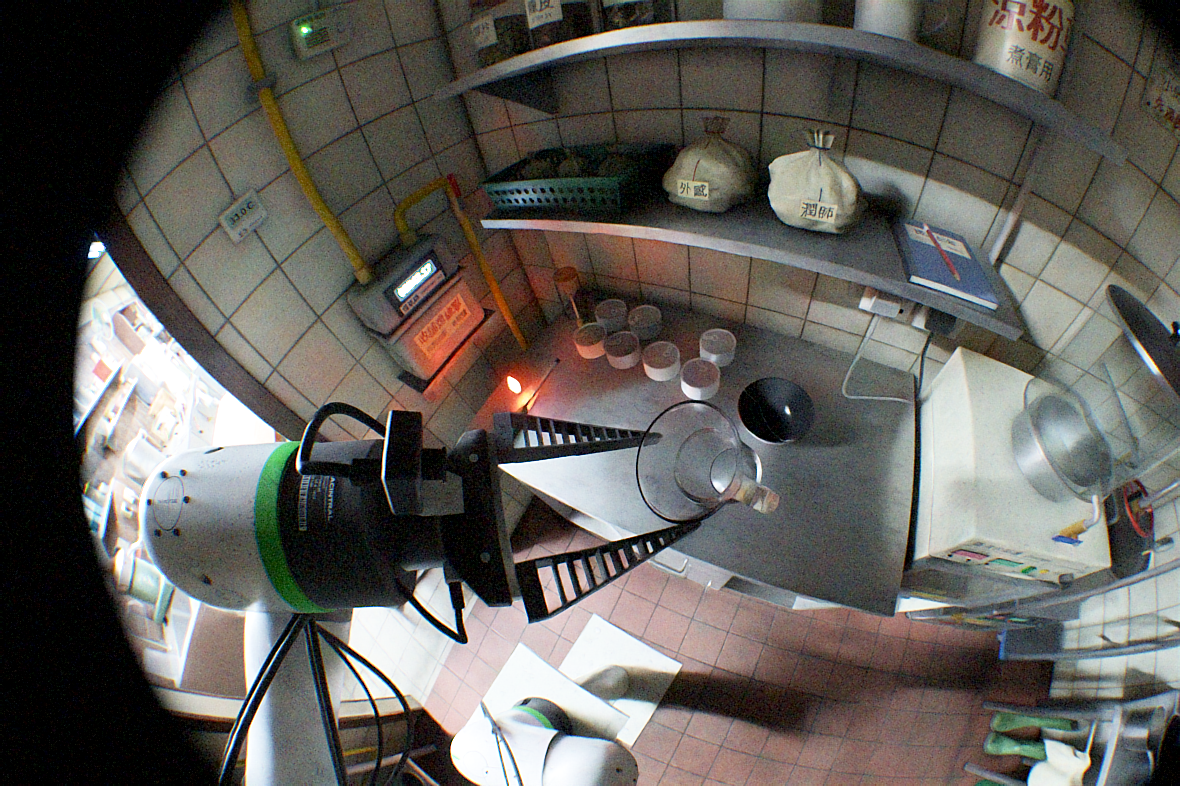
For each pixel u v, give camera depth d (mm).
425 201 627
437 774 656
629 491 627
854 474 617
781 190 411
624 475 646
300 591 84
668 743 860
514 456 212
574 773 274
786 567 527
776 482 621
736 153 423
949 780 557
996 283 390
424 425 841
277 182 277
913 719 789
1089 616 658
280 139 225
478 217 802
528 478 648
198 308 201
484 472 186
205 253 187
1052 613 513
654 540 207
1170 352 146
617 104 522
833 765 738
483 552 154
